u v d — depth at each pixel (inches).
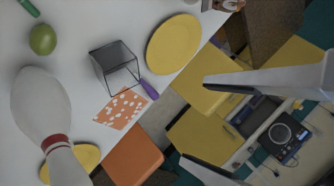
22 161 28.92
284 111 82.99
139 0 24.69
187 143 92.75
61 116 17.72
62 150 15.73
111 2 23.09
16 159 28.16
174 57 33.23
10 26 19.16
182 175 107.85
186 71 50.55
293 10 68.95
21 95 17.67
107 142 36.52
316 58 77.68
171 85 51.00
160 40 29.74
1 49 19.82
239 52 96.51
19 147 27.35
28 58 21.74
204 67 49.14
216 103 46.98
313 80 3.32
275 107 95.82
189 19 29.68
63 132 17.12
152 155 48.59
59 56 23.43
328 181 76.07
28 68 20.73
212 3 29.93
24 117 16.98
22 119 17.06
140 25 26.68
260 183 89.81
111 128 34.98
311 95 3.63
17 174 29.75
